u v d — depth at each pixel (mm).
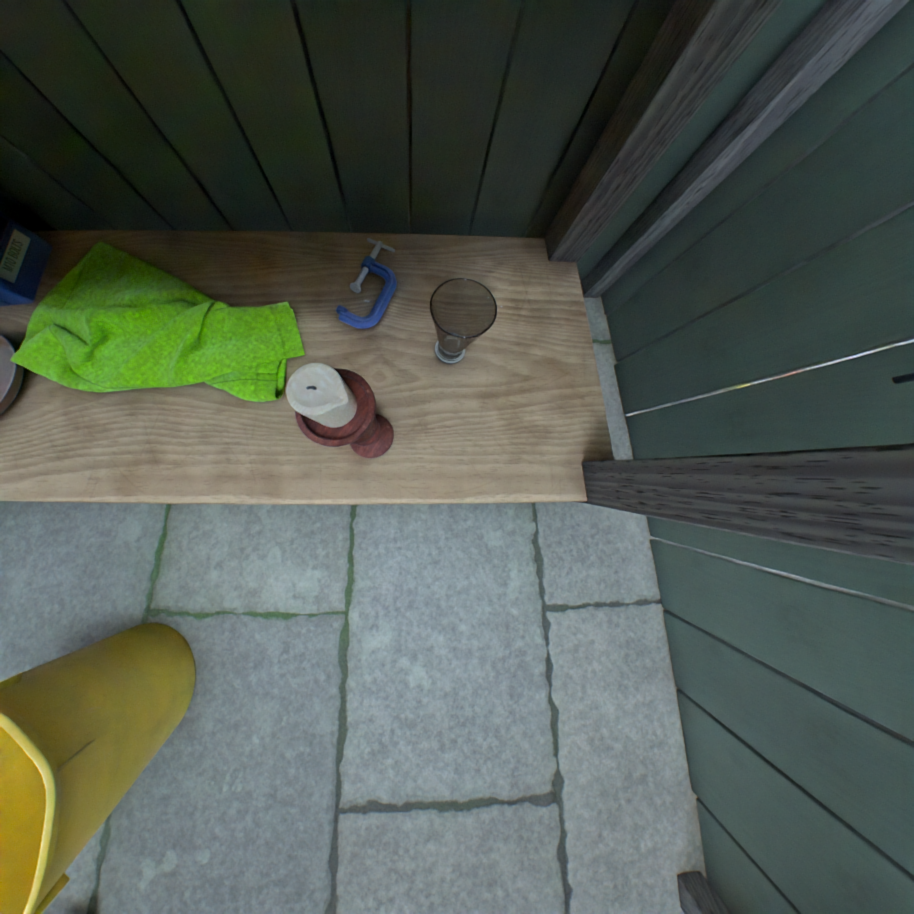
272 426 458
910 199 260
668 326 549
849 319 306
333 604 540
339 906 413
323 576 553
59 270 529
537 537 588
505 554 576
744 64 341
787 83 321
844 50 287
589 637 537
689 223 503
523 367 504
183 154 454
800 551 346
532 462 456
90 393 462
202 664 503
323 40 331
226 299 523
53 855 252
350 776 464
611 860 439
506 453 459
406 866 431
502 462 455
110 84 363
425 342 512
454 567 566
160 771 454
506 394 488
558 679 516
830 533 174
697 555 483
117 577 537
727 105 385
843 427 311
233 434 452
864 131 288
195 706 484
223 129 421
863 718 281
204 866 421
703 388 480
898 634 262
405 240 577
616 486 377
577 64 350
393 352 504
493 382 494
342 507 591
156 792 446
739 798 391
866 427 293
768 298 385
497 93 381
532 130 425
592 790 468
